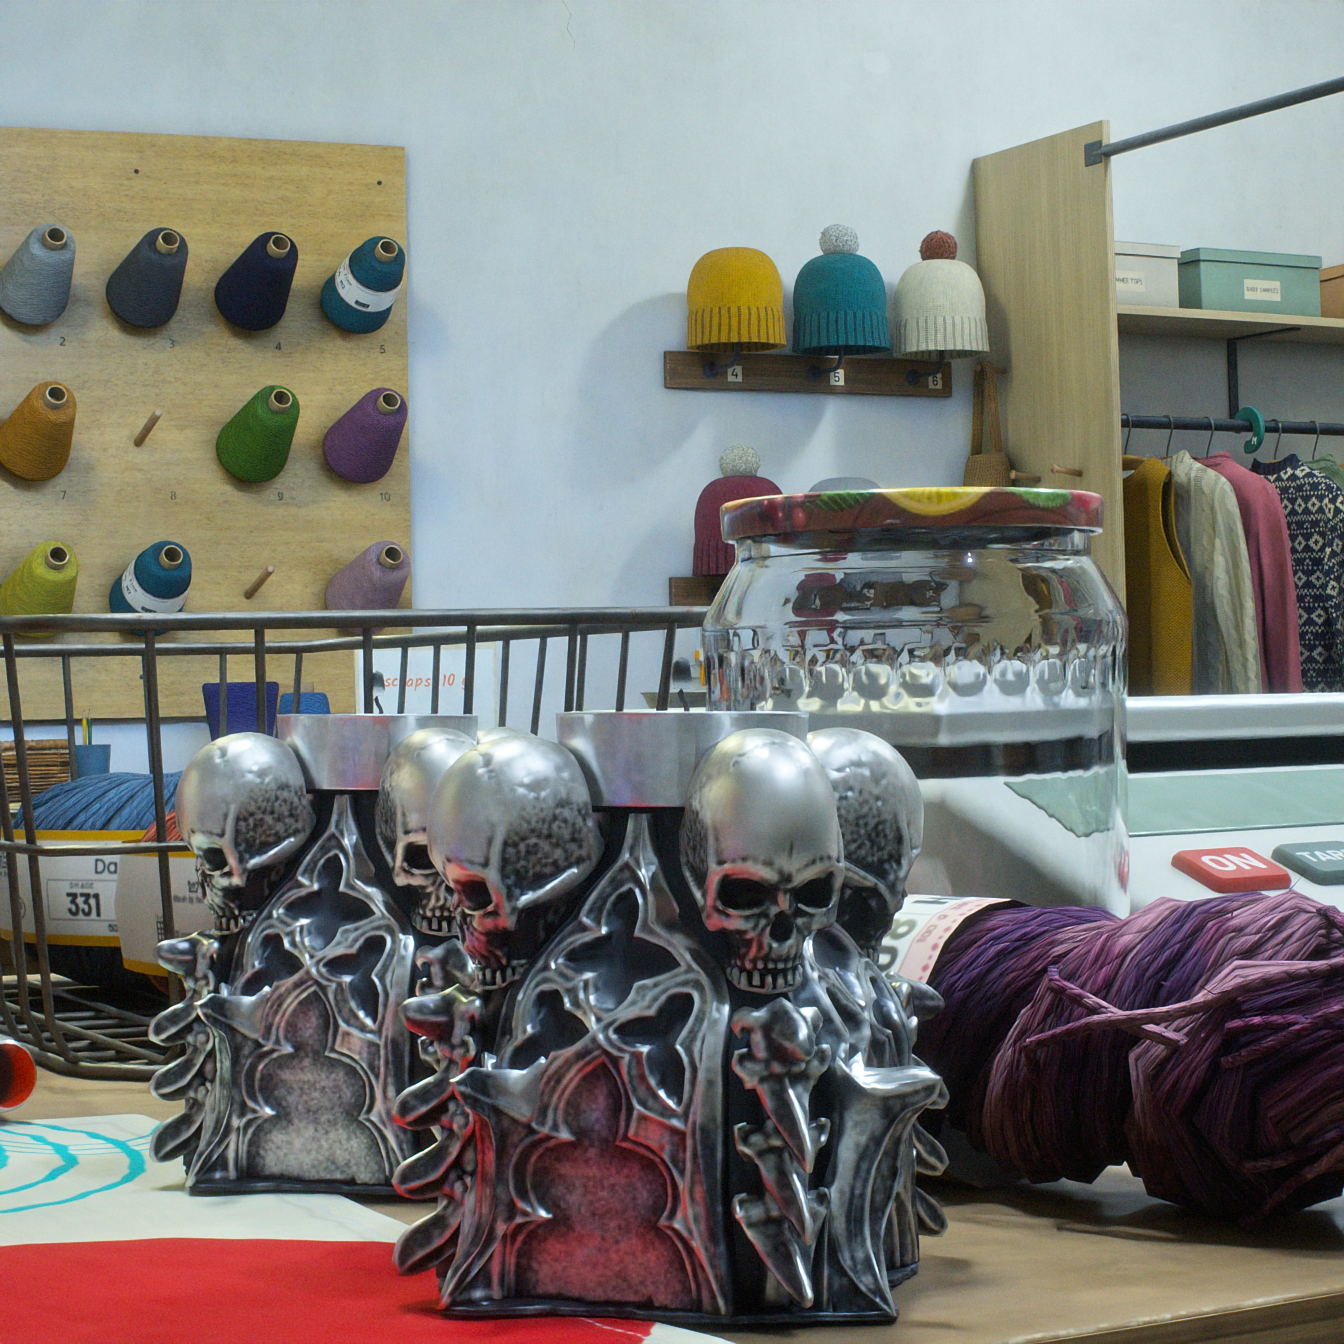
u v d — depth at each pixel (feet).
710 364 18.169
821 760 1.491
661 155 18.126
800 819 1.367
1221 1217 1.622
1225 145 20.079
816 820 1.372
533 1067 1.398
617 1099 1.392
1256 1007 1.542
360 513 17.106
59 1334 1.352
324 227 17.029
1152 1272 1.474
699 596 18.126
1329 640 18.581
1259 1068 1.527
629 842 1.435
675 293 18.154
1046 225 18.398
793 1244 1.361
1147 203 19.767
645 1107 1.379
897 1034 1.485
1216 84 20.058
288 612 2.326
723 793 1.376
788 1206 1.356
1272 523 18.208
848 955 1.483
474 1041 1.419
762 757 1.377
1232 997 1.542
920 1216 1.528
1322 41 20.497
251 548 16.805
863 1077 1.404
